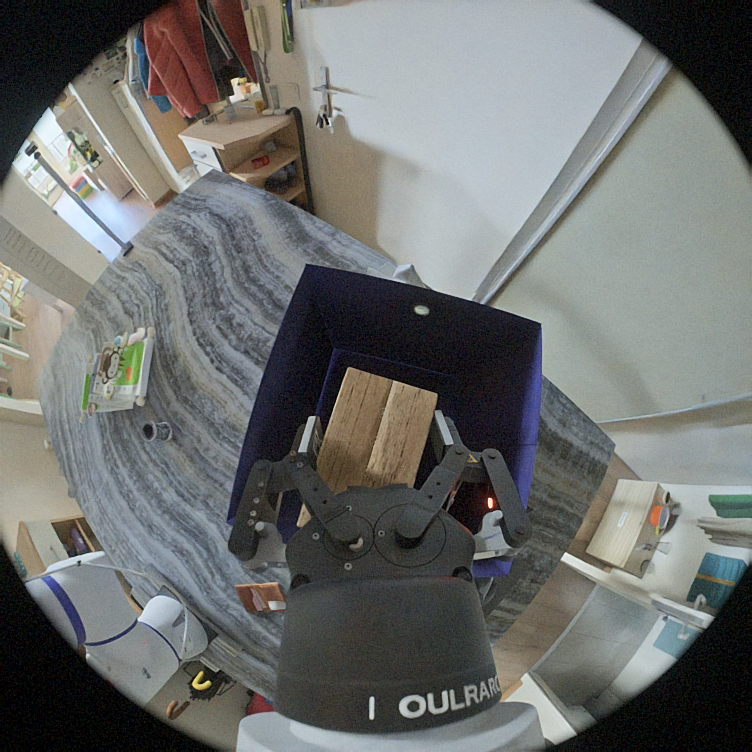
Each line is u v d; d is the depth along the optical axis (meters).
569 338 0.953
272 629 0.396
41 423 0.826
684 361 0.542
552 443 0.566
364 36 0.388
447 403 0.575
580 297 0.762
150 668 0.148
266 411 0.276
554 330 0.987
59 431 0.457
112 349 0.545
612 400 1.000
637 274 0.524
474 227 0.884
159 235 0.681
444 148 0.664
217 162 0.894
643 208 0.378
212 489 0.490
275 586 0.432
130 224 1.678
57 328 1.328
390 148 0.777
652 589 0.650
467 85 0.430
